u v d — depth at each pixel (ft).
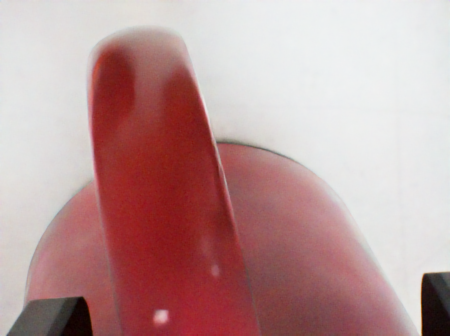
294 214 0.456
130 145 0.270
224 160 0.498
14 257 0.543
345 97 0.525
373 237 0.589
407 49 0.515
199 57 0.493
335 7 0.492
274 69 0.506
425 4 0.501
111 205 0.261
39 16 0.462
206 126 0.279
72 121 0.500
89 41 0.475
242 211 0.444
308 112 0.526
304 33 0.497
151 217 0.255
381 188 0.568
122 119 0.279
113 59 0.315
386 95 0.530
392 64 0.519
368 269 0.448
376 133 0.543
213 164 0.268
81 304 0.322
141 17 0.473
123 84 0.295
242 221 0.434
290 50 0.501
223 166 0.491
